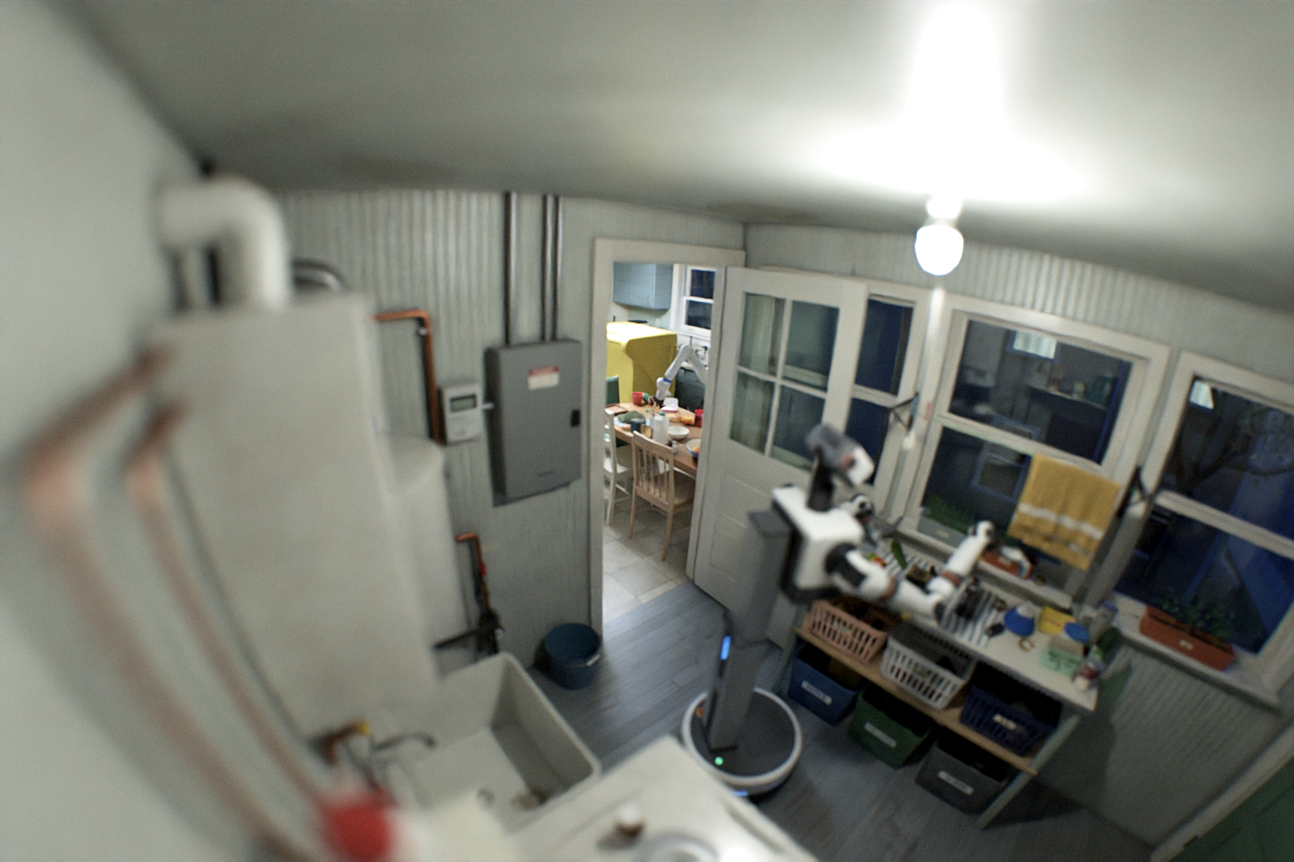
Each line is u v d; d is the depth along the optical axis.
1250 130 0.190
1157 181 0.383
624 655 2.498
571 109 0.603
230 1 0.198
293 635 0.527
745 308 2.510
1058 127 0.363
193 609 0.283
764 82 0.454
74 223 0.196
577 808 0.902
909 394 1.896
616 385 4.513
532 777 1.284
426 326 1.474
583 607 2.486
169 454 0.377
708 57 0.402
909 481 1.968
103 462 0.233
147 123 0.321
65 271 0.188
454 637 1.297
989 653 1.366
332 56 0.338
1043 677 1.224
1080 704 1.089
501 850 0.408
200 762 0.194
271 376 0.438
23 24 0.100
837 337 1.969
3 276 0.123
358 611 0.588
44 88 0.132
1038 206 0.740
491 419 1.787
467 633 1.322
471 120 0.637
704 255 2.227
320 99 0.448
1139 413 1.177
